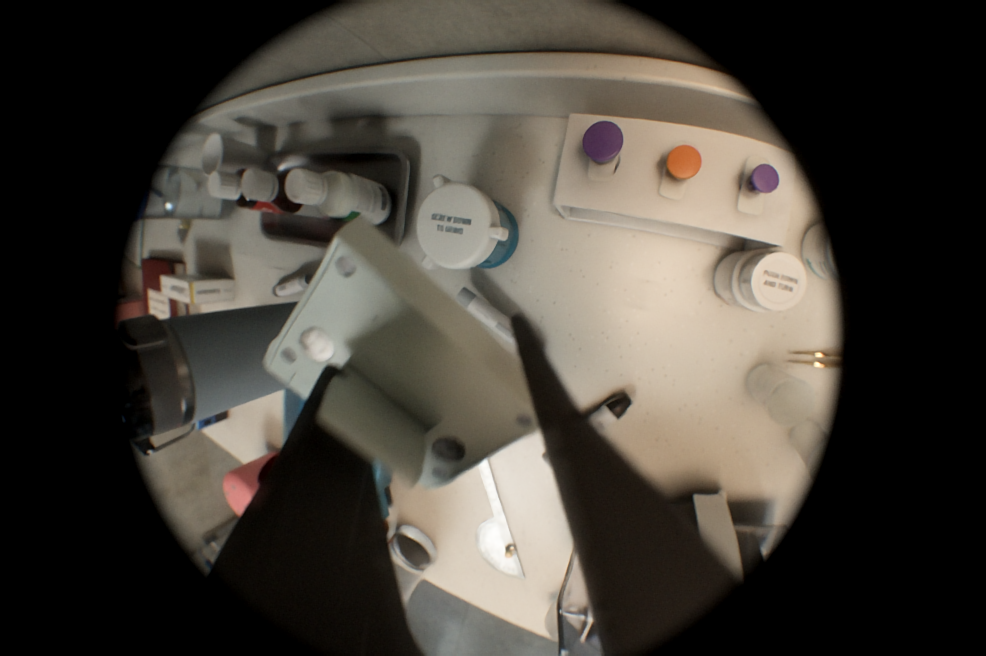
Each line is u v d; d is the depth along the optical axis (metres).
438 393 0.087
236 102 0.309
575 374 0.293
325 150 0.328
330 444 0.070
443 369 0.082
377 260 0.070
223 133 0.414
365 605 0.065
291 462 0.059
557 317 0.290
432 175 0.310
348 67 0.251
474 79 0.215
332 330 0.083
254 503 0.054
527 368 0.061
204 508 1.287
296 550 0.053
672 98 0.183
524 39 0.185
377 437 0.064
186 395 0.184
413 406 0.092
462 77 0.215
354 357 0.087
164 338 0.173
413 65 0.224
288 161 0.369
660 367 0.264
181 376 0.180
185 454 1.175
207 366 0.196
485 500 0.358
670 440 0.271
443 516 0.387
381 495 0.391
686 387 0.258
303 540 0.055
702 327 0.246
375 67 0.237
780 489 0.238
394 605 0.076
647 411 0.274
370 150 0.306
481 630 1.654
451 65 0.214
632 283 0.261
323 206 0.279
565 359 0.294
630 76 0.175
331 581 0.058
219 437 0.584
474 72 0.209
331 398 0.063
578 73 0.186
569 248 0.275
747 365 0.237
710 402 0.253
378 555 0.076
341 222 0.361
